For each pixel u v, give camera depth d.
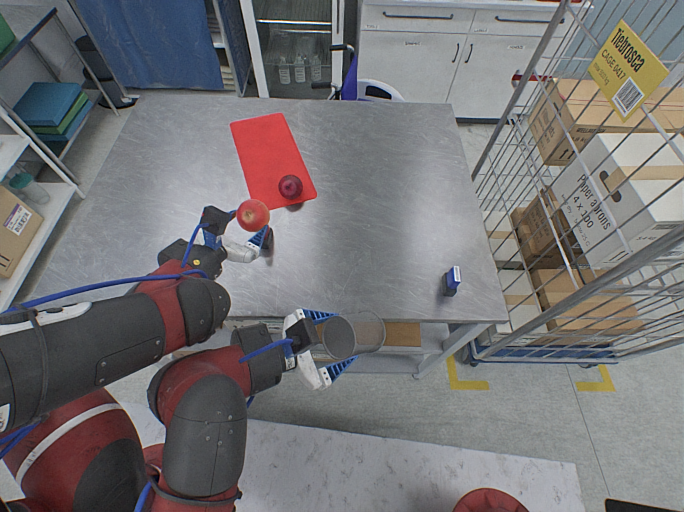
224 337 1.227
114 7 1.990
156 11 1.996
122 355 0.331
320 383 0.554
